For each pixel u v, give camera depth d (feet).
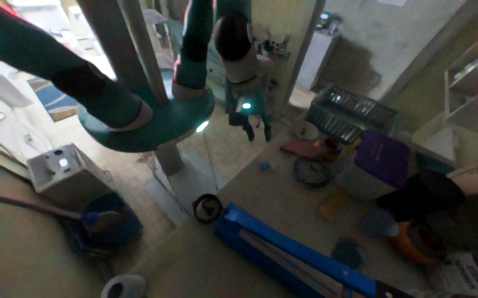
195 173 4.205
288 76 5.580
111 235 3.180
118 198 3.781
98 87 1.403
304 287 0.959
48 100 6.529
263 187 1.602
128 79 2.195
